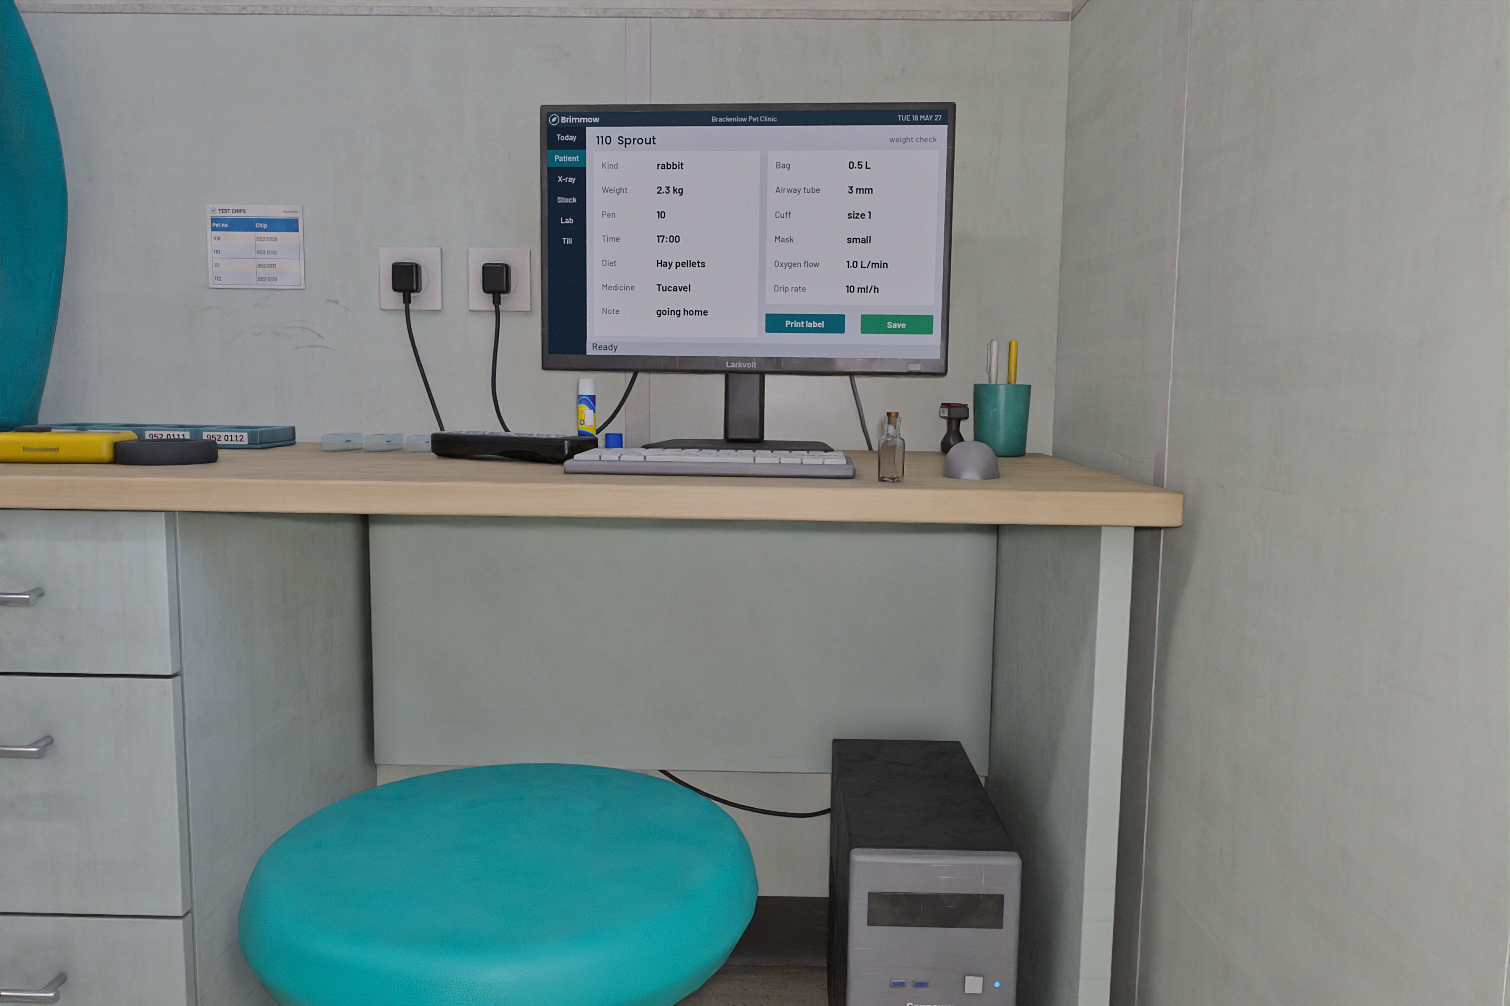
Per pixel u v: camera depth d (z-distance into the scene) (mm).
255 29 1513
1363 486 737
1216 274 987
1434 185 663
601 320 1412
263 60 1517
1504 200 599
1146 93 1182
